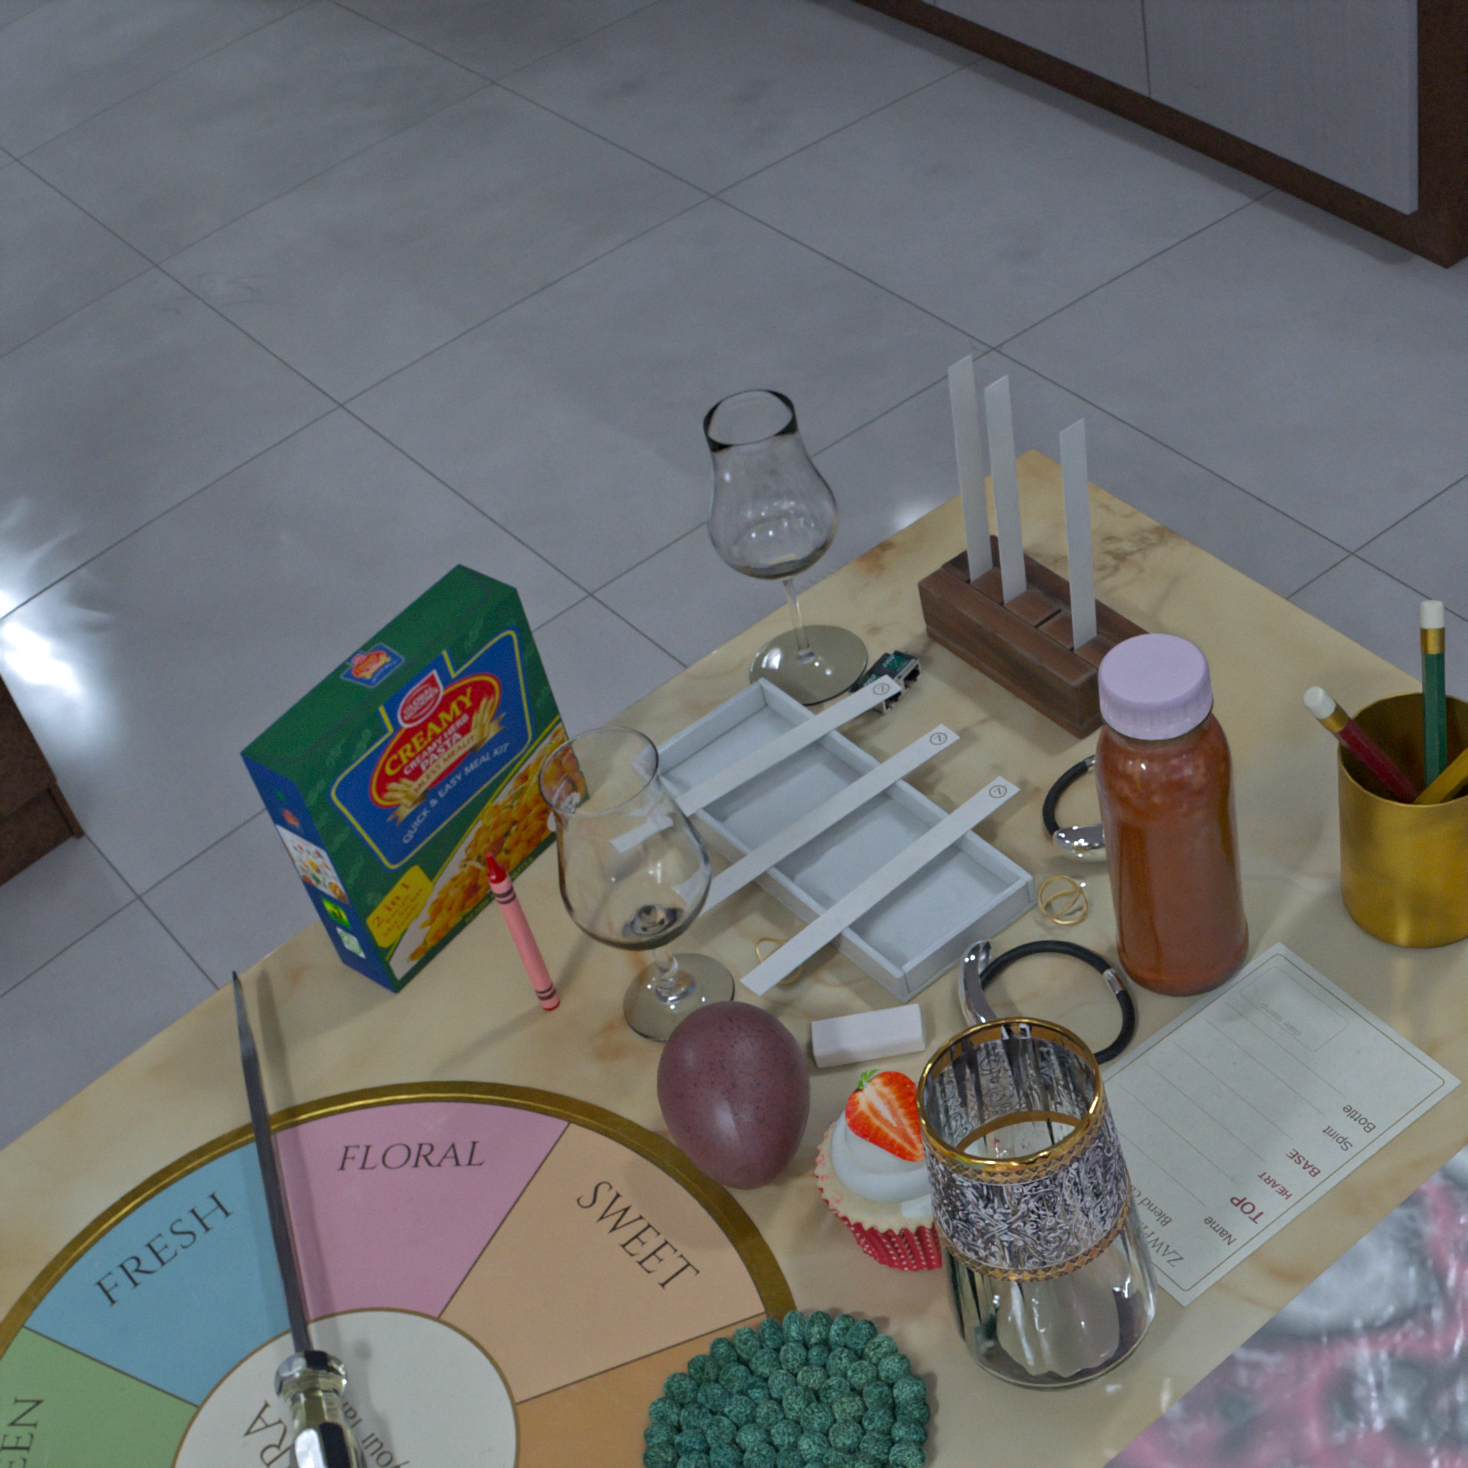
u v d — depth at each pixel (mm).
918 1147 852
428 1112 945
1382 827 926
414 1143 936
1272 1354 866
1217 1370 863
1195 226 2950
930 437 2695
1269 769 1046
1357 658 1088
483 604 939
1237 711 1069
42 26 3640
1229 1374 862
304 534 2652
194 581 2613
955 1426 853
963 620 1069
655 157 3133
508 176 3131
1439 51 2614
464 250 3015
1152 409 2711
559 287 2940
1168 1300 882
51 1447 853
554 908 1011
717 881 992
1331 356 2765
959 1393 861
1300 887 1003
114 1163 936
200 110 3354
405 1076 958
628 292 2921
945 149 3098
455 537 2629
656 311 2889
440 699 933
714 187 3071
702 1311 884
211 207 3154
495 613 940
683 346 2837
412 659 920
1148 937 939
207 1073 963
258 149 3251
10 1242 913
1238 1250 894
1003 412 983
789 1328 867
